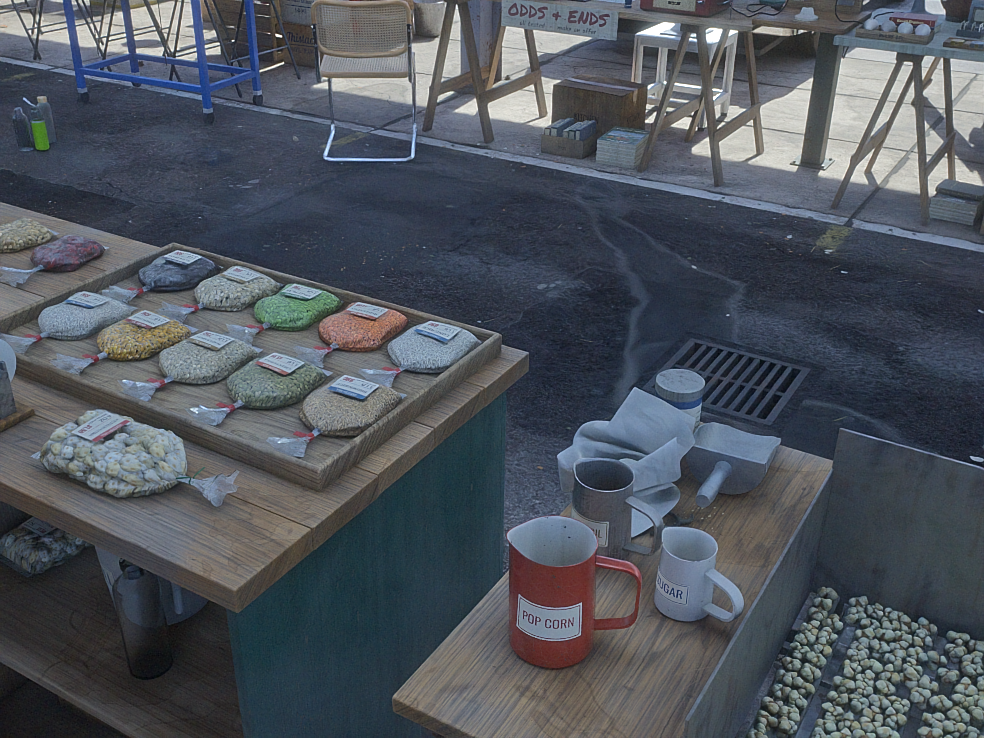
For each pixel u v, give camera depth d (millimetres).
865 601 1441
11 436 1531
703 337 3728
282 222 4652
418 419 1583
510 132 5879
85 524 1362
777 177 5252
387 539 1572
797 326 3811
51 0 9192
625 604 1228
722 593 1247
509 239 4507
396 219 4699
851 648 1375
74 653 1734
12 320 1802
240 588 1254
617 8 5010
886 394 3393
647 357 3595
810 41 7418
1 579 1892
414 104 5731
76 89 6591
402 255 4344
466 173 5258
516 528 1132
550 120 6095
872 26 4495
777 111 6311
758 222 4710
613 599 1236
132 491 1393
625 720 1076
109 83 6728
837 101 6523
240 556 1300
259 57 7298
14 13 8677
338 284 4089
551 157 5496
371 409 1541
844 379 3475
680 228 4638
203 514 1374
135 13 8725
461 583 1831
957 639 1384
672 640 1177
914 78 4463
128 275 1995
